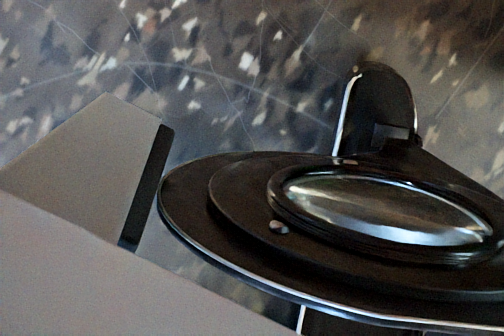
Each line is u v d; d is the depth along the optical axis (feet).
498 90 0.550
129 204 0.344
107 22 0.517
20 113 0.524
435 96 0.547
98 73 0.523
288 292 0.350
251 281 0.356
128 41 0.520
